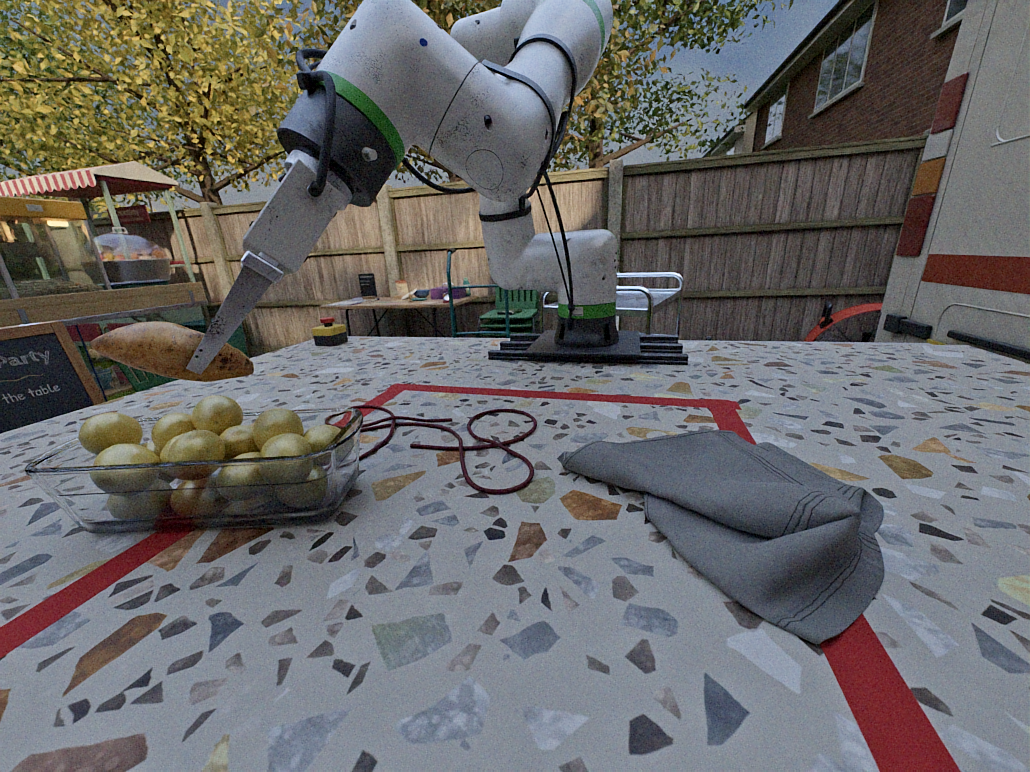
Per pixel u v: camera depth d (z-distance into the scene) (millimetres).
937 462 444
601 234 862
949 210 1430
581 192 3172
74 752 218
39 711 239
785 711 219
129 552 369
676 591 298
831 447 486
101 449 398
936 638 254
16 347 1611
